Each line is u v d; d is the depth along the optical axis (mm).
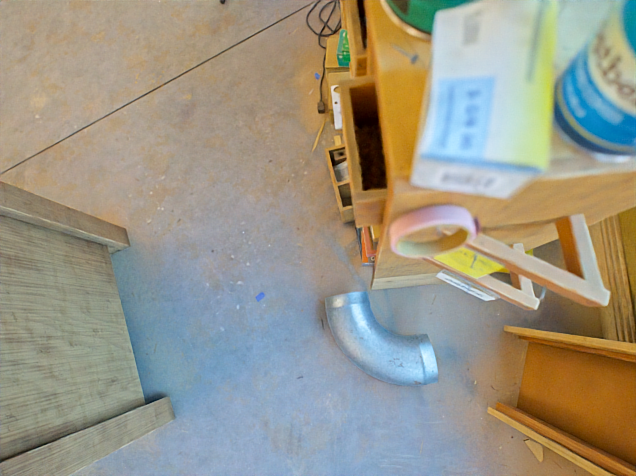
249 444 1316
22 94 1807
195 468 1315
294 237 1484
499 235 545
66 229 1229
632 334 1159
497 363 1294
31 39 1888
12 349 899
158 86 1734
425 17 336
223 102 1674
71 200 1634
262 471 1290
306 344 1379
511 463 1217
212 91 1695
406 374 1172
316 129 1591
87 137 1706
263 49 1721
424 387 1300
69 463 883
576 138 308
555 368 1125
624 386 894
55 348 1021
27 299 998
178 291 1481
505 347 1304
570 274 438
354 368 1340
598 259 1307
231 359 1394
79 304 1177
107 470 1345
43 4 1938
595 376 981
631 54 232
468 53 270
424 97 337
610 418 903
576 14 349
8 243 1012
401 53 359
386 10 371
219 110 1666
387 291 1394
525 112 254
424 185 323
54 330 1042
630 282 1183
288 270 1454
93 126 1717
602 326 1283
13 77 1839
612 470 786
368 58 444
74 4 1915
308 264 1451
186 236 1535
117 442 1051
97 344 1182
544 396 1132
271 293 1439
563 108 305
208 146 1627
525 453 1220
